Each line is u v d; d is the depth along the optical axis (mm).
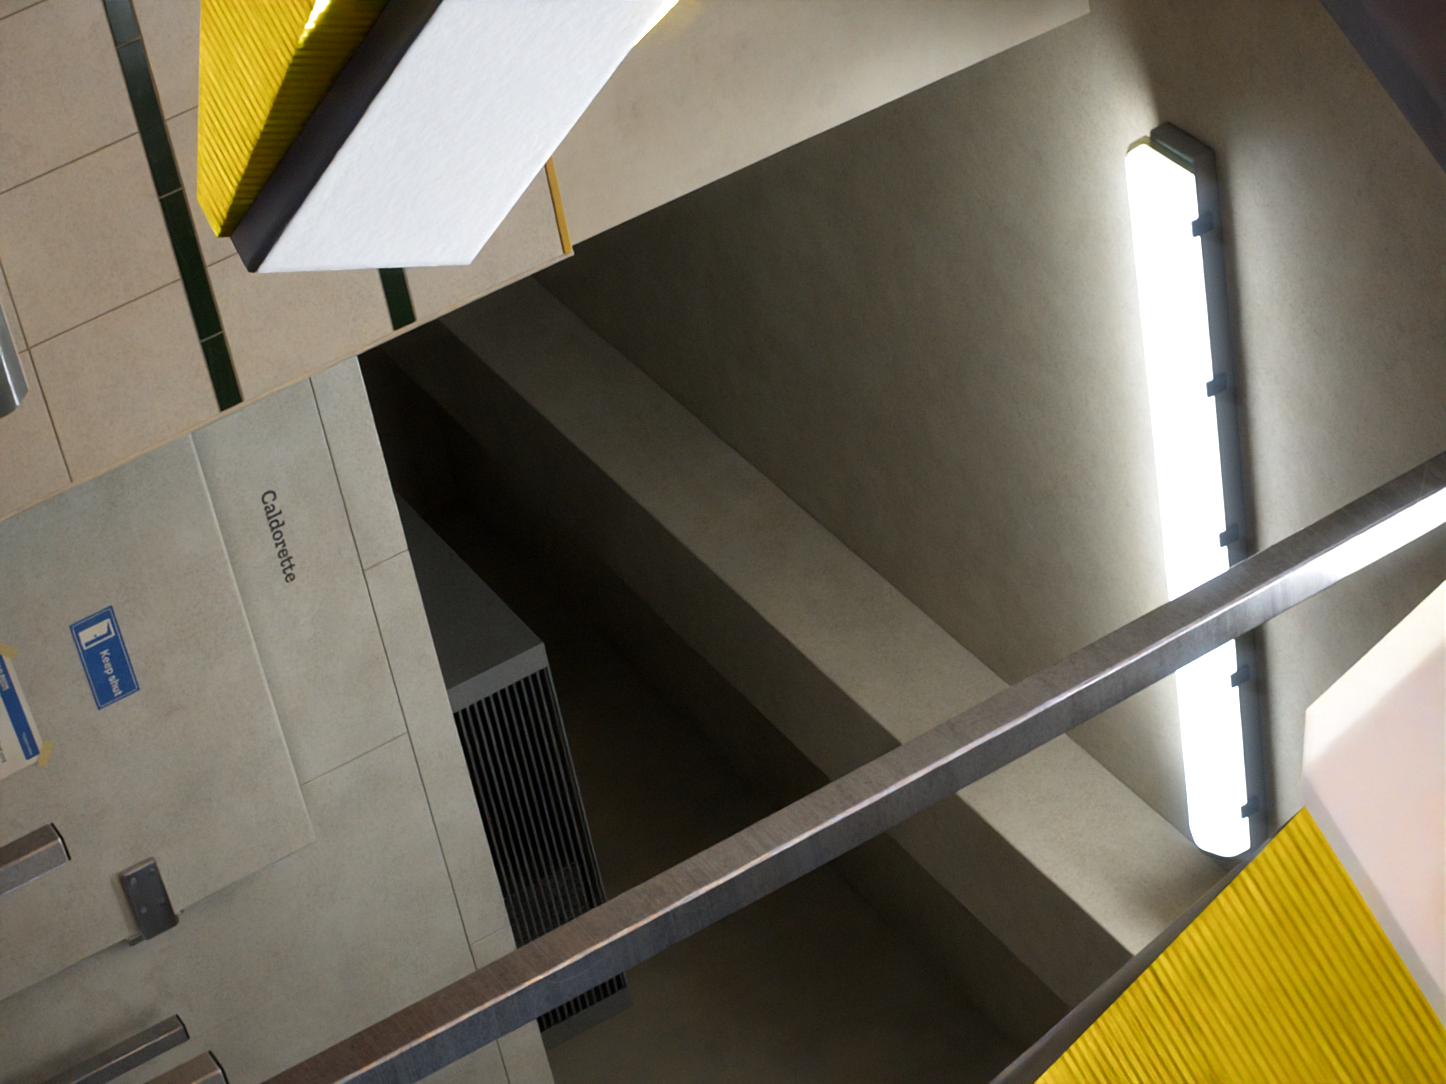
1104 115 4504
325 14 114
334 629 5127
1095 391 4885
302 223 121
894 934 6644
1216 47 4174
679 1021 6546
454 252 128
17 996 5130
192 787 5018
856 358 5598
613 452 6333
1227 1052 87
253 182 121
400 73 116
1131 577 5045
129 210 3790
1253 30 4080
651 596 6364
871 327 5489
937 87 4903
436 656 5258
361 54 116
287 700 5143
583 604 7533
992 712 3374
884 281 5366
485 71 118
